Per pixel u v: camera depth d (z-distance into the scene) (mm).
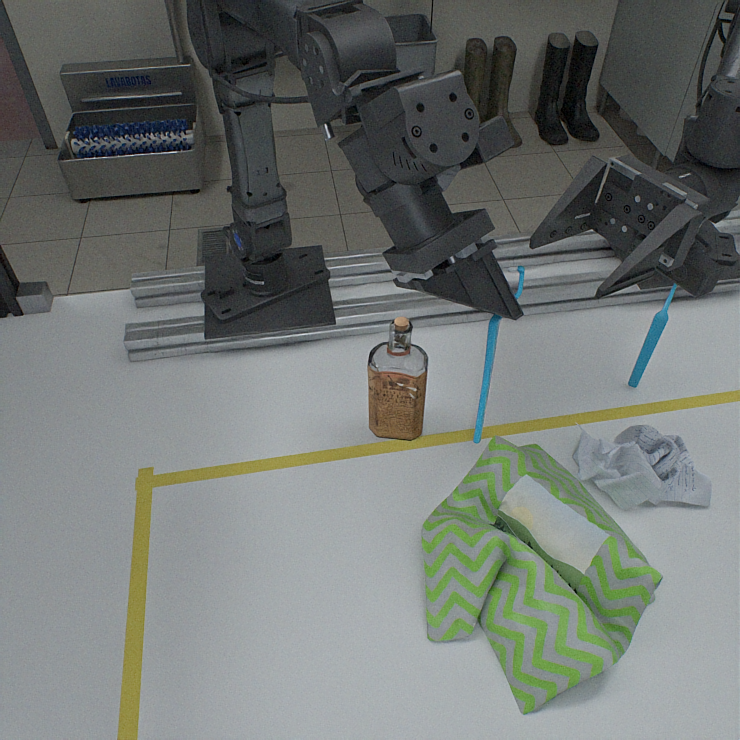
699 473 804
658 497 792
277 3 560
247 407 911
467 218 565
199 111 2876
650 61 2694
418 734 634
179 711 650
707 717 642
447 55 2953
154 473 838
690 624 704
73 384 942
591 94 3187
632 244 642
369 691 661
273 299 980
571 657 637
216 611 717
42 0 2575
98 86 2740
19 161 2918
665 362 962
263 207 857
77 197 2648
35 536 780
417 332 1008
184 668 677
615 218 644
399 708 650
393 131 475
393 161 493
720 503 803
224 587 735
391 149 485
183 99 2828
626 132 3051
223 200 2699
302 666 677
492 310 595
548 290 1010
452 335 1003
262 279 960
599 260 1124
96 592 733
